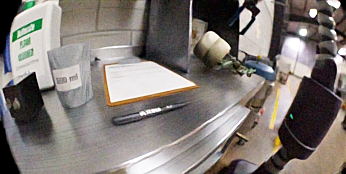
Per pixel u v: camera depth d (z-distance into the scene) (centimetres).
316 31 562.9
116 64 40.6
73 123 11.6
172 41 42.6
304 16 491.5
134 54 61.2
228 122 25.6
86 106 16.0
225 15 63.7
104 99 19.1
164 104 20.9
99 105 17.2
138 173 11.4
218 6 65.1
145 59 54.6
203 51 43.9
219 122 21.8
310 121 23.1
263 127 146.7
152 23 51.9
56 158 5.7
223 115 21.7
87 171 6.8
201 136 18.5
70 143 8.6
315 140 19.3
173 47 42.9
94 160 8.3
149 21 54.0
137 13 52.5
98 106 16.9
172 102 21.9
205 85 32.0
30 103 6.9
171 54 44.6
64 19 26.9
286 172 65.7
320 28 16.1
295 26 867.2
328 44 13.8
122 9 46.0
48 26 10.7
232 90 31.3
